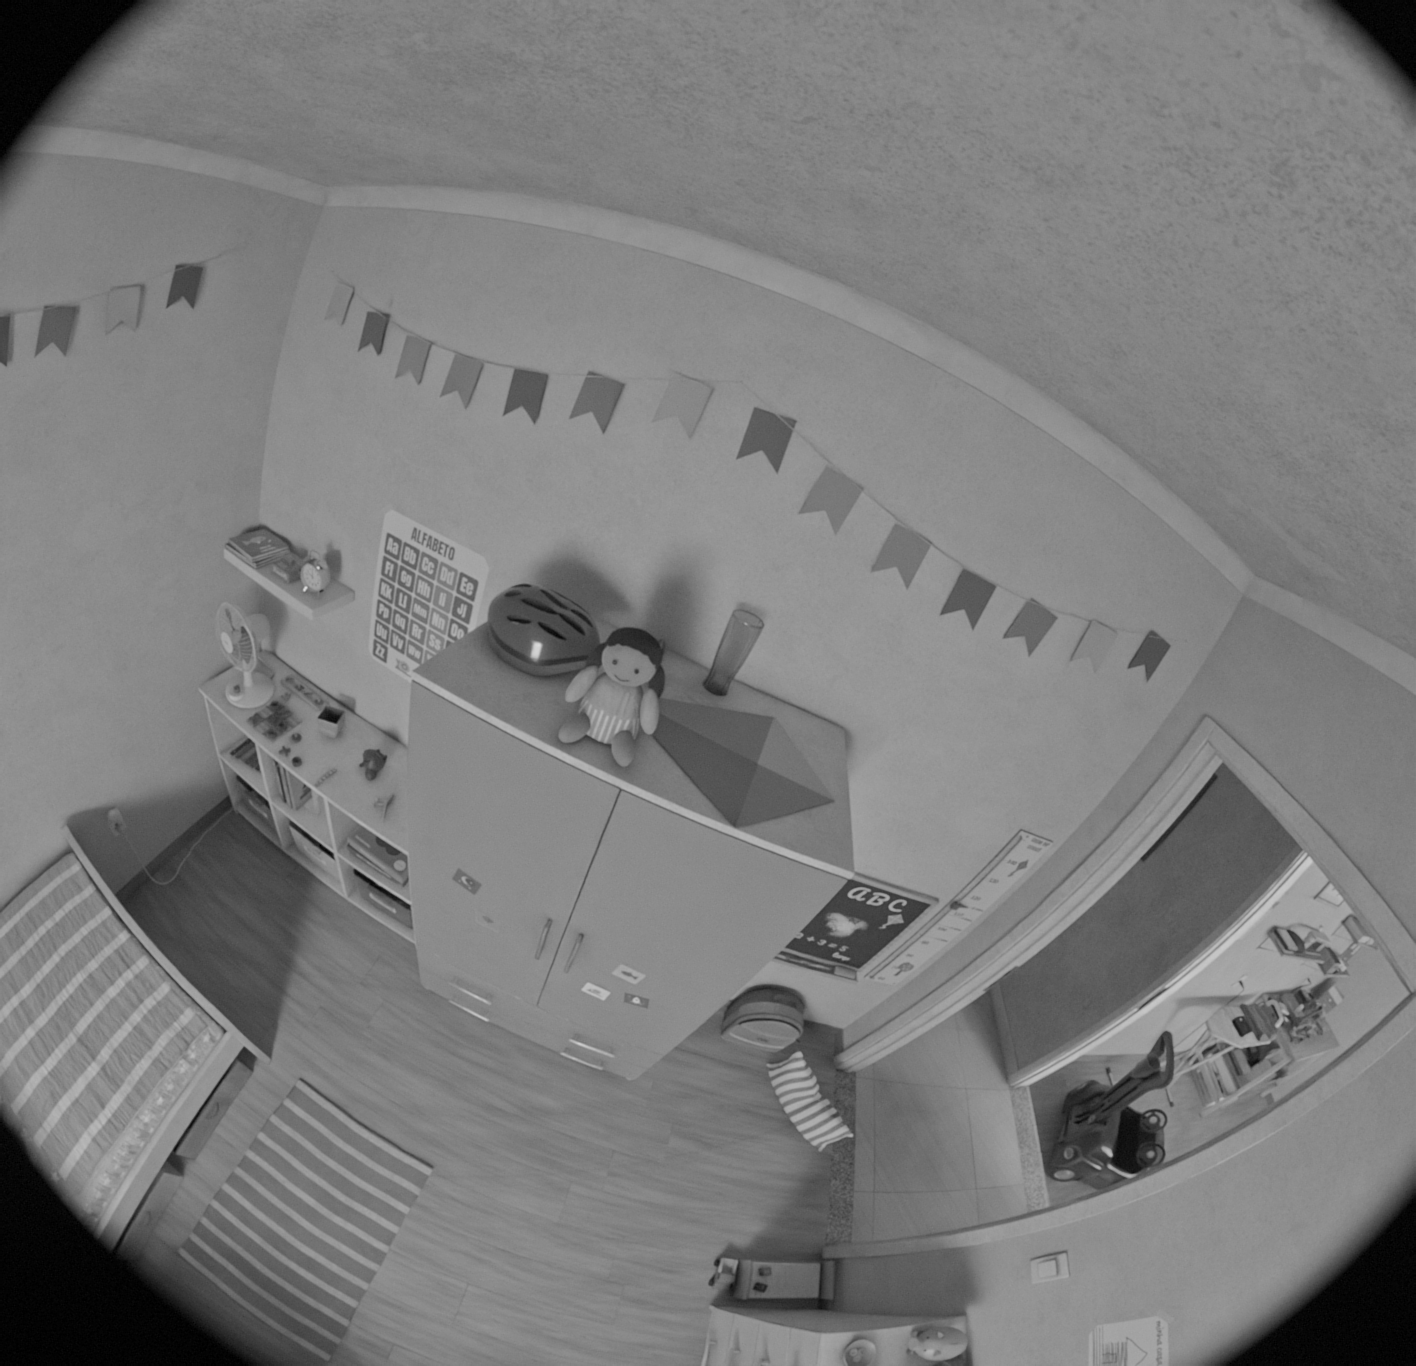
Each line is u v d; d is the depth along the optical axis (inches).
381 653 58.57
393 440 47.32
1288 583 31.23
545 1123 48.32
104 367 19.92
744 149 18.47
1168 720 46.92
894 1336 15.23
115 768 34.74
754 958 39.56
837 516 44.59
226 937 44.39
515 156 24.72
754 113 14.75
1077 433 37.66
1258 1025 58.02
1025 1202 47.33
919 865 59.54
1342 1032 52.16
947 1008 60.58
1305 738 27.45
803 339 39.50
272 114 13.25
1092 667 46.74
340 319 41.49
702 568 48.69
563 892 39.41
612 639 33.84
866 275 30.89
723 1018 76.10
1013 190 13.17
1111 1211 17.33
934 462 42.00
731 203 26.42
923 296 29.85
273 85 9.65
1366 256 3.71
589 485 46.95
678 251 37.05
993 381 37.58
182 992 25.45
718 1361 17.58
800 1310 28.20
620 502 47.23
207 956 39.81
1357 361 7.05
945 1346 12.10
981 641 47.58
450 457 47.41
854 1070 72.42
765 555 47.41
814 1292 30.71
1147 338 17.52
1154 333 16.65
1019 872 57.89
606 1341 19.82
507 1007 52.98
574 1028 51.99
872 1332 15.90
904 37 7.45
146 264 18.44
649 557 48.96
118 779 35.34
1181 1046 81.90
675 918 38.53
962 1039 84.41
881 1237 41.81
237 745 58.76
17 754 17.56
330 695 63.63
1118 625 44.61
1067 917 50.39
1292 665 31.30
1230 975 67.09
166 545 38.24
